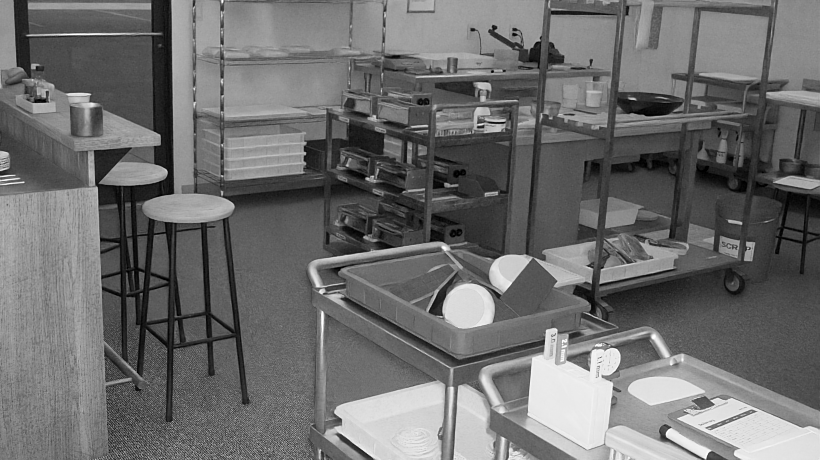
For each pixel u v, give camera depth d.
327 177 5.186
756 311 4.960
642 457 1.495
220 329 4.409
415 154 6.743
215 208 3.488
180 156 6.543
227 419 3.568
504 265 2.210
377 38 7.194
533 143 4.913
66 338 3.097
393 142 7.076
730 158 7.889
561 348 1.664
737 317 4.861
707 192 7.576
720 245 5.445
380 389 3.876
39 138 3.446
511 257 2.228
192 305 4.688
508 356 1.955
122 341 3.998
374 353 4.224
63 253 3.027
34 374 3.064
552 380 1.666
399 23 7.270
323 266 2.352
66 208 2.999
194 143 6.533
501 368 1.788
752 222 5.304
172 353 3.490
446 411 1.918
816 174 7.180
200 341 3.548
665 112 5.590
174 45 6.338
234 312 3.606
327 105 7.059
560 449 1.582
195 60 6.394
